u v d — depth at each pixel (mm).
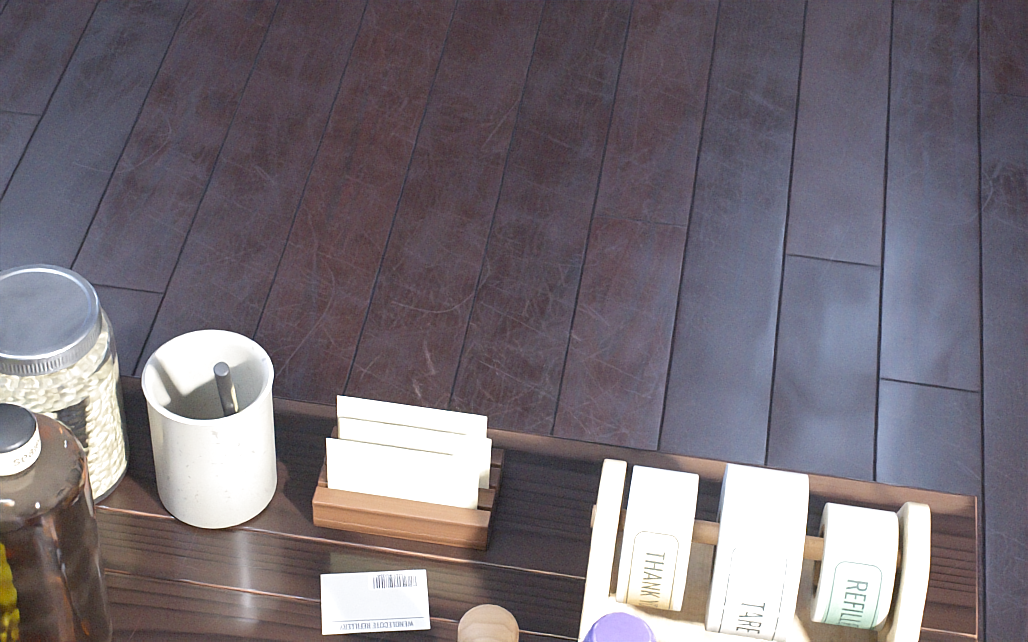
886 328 2613
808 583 1151
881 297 2653
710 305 2629
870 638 1126
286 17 3012
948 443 2480
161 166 2771
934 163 2843
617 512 1062
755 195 2781
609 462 1087
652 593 1067
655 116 2889
